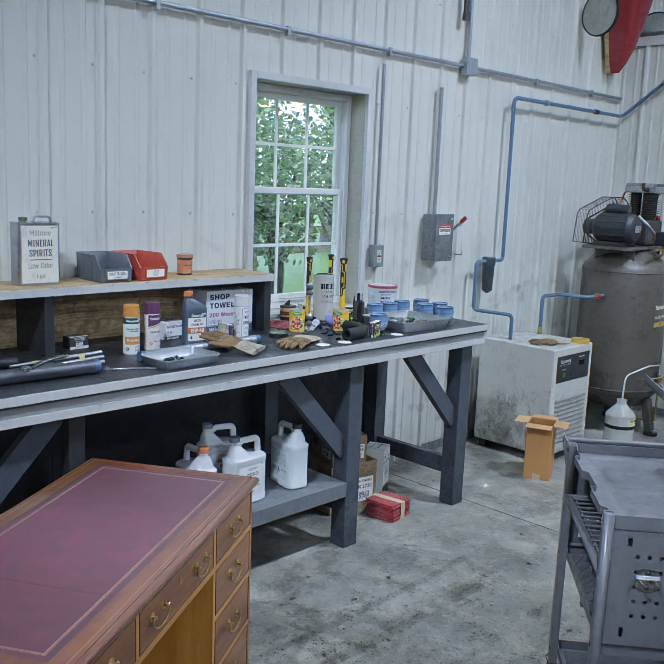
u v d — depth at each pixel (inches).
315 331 161.23
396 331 164.85
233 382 131.74
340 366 148.45
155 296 153.35
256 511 141.91
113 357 131.39
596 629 89.81
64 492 99.88
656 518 87.39
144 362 127.42
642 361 236.46
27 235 127.50
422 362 169.73
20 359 127.37
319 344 148.23
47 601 74.43
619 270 233.02
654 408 265.32
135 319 132.82
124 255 139.66
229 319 155.43
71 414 112.69
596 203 242.74
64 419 115.95
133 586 77.80
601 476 103.70
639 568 87.99
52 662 65.18
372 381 195.95
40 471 142.40
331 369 146.94
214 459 149.26
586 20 239.25
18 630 69.53
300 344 143.20
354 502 159.83
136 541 87.41
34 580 78.11
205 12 151.30
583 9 239.77
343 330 153.01
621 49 248.03
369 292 185.65
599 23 235.42
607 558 88.37
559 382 211.47
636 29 244.84
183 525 91.90
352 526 160.48
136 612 74.13
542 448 200.07
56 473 144.58
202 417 165.19
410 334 162.19
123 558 83.41
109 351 135.67
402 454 192.93
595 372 240.25
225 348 141.81
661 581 87.94
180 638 97.95
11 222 128.24
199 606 96.73
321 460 177.48
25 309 132.80
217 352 131.51
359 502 178.78
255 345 138.65
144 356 126.67
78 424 116.15
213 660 97.97
